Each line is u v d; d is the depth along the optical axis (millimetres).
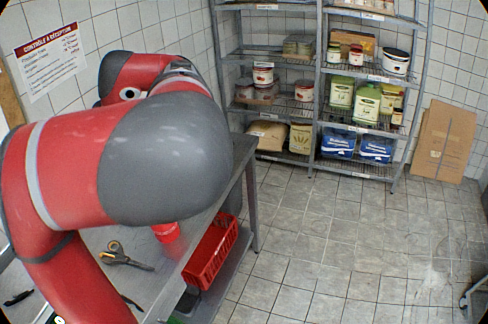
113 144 168
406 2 1465
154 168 172
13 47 576
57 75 791
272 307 1419
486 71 1431
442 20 1402
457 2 1260
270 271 1610
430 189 2008
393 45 1738
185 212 197
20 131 169
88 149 168
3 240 636
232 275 1352
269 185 2217
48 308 495
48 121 178
